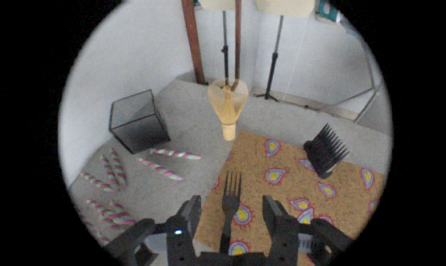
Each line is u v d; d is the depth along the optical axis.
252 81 1.491
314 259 0.073
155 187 0.230
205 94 0.377
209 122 0.315
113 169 0.251
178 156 0.257
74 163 0.235
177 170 0.248
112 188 0.221
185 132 0.300
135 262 0.065
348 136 0.277
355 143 0.265
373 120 0.725
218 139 0.286
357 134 0.279
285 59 1.254
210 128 0.304
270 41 1.192
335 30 0.918
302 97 1.456
